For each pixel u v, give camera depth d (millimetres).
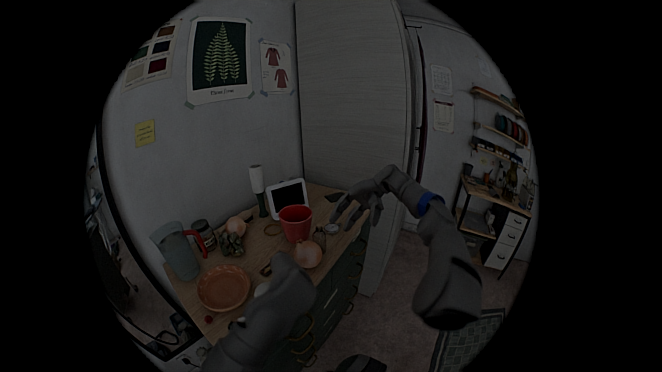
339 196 850
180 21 220
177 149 473
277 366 418
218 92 530
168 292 492
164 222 478
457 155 1271
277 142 867
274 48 649
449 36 686
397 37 467
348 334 961
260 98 703
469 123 1062
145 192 399
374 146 782
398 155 733
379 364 313
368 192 464
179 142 472
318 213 740
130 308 289
